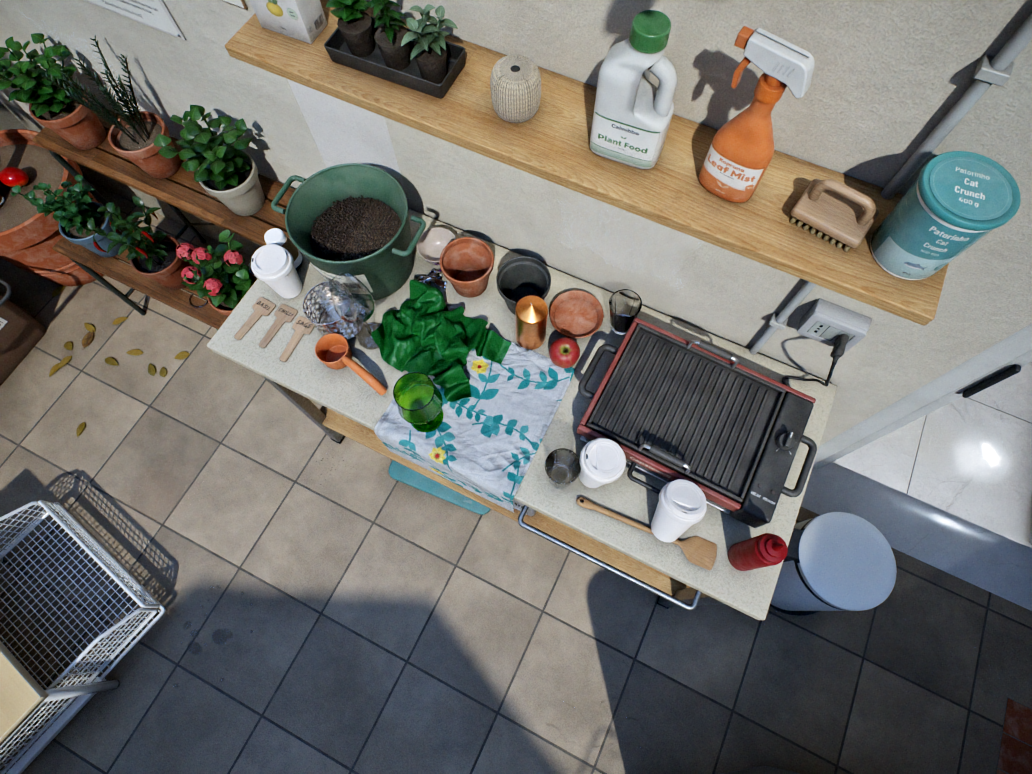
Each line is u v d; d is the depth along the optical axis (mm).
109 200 2573
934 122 750
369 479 2111
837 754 1794
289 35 970
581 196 1181
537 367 1337
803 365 1337
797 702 1846
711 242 842
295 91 1316
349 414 1297
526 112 880
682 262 1215
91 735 1815
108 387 2245
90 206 1811
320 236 1334
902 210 741
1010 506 2073
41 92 1559
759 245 820
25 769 1783
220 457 2142
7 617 1889
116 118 1577
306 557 2010
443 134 906
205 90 1489
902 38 685
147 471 2123
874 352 1186
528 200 1271
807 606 1716
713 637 1915
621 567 1785
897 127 776
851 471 2119
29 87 1526
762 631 1922
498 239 1464
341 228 1332
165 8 1263
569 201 1211
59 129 1660
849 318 1103
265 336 1365
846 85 759
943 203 687
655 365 1240
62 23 1526
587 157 879
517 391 1315
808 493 2086
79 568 1999
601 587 1973
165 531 2044
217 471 2123
